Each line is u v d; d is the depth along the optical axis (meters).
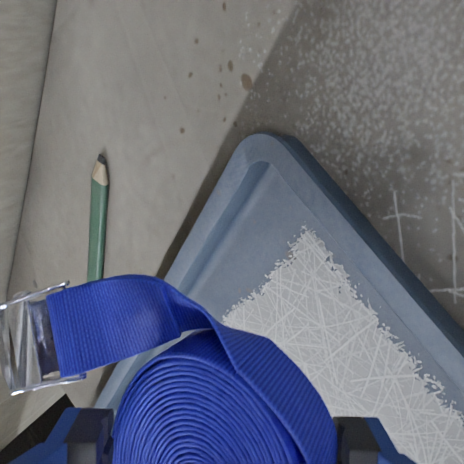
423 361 0.192
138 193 0.277
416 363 0.193
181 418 0.119
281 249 0.219
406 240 0.183
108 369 0.373
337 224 0.163
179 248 0.270
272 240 0.220
